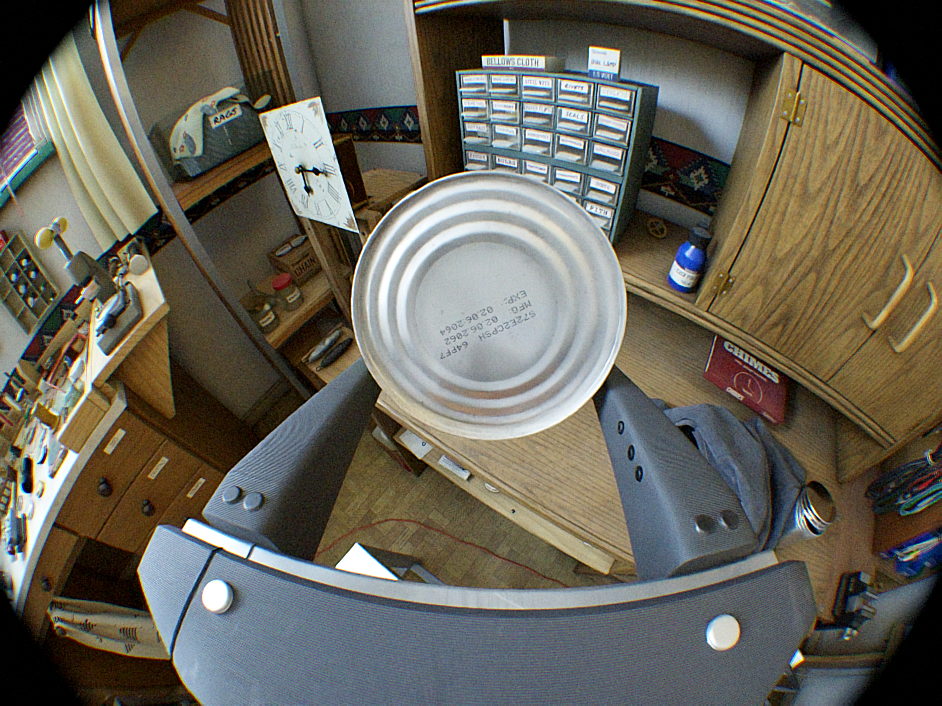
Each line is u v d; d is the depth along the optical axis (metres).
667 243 0.515
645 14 0.198
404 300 0.087
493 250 0.080
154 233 0.643
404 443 0.840
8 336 0.242
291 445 0.066
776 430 0.453
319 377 0.906
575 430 0.511
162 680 0.434
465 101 0.416
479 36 0.411
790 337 0.319
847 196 0.155
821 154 0.154
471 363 0.091
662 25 0.231
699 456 0.059
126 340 0.327
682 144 0.454
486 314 0.086
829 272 0.225
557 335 0.085
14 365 0.276
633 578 0.599
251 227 0.945
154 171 0.355
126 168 0.409
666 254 0.493
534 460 0.487
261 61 0.477
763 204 0.249
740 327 0.376
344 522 1.053
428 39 0.347
